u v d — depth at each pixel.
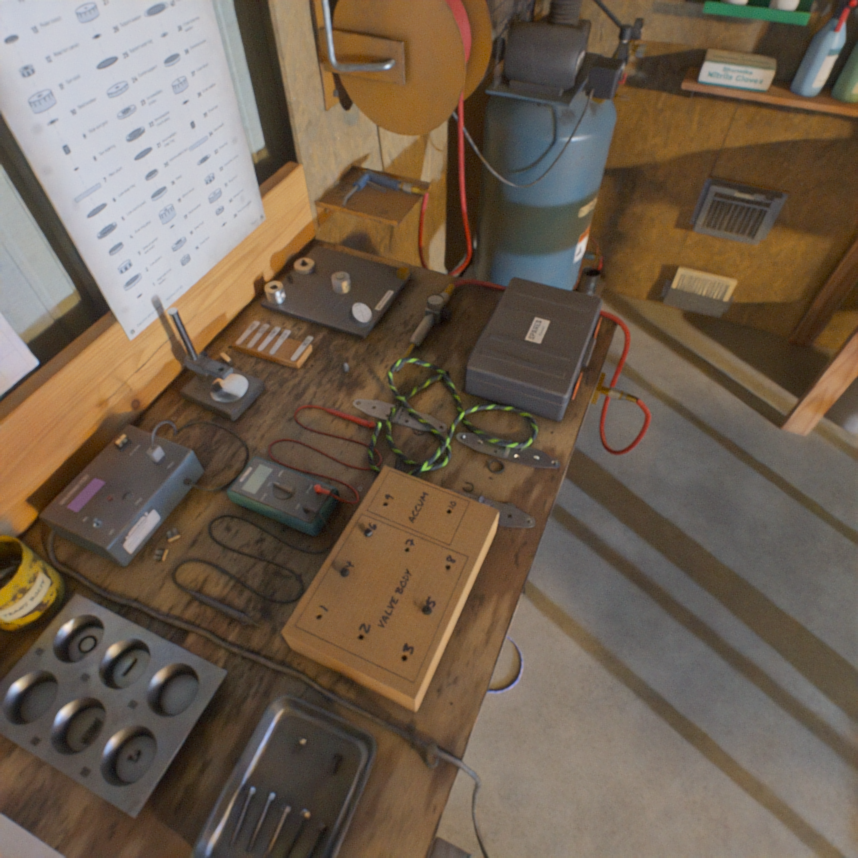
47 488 0.942
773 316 2.501
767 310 2.492
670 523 1.973
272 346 1.179
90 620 0.827
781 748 1.546
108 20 0.783
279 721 0.755
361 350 1.195
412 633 0.760
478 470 1.006
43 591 0.819
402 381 1.139
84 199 0.834
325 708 0.768
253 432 1.061
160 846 0.676
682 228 2.386
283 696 0.752
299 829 0.676
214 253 1.121
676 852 1.408
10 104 0.705
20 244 0.911
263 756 0.730
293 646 0.797
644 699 1.624
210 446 1.042
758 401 2.316
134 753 0.733
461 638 0.825
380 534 0.852
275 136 1.391
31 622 0.825
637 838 1.425
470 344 1.204
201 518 0.949
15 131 0.720
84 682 0.762
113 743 0.725
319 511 0.918
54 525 0.872
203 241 1.083
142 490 0.902
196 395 1.090
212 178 1.053
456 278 1.344
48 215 0.950
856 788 1.488
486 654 0.811
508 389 1.058
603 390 1.222
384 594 0.794
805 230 2.198
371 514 0.873
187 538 0.926
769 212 2.158
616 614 1.777
